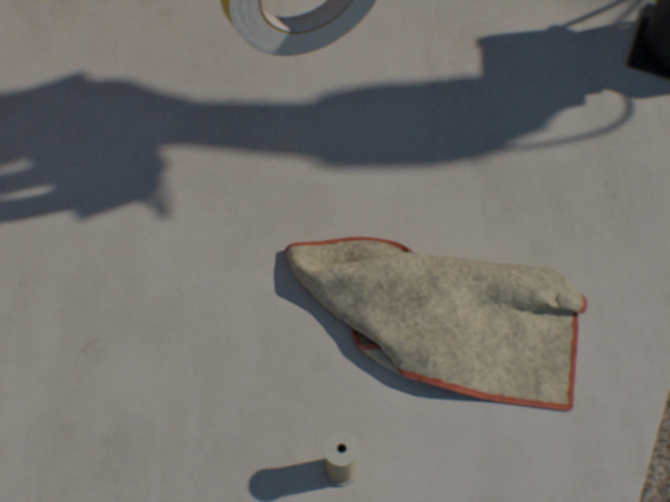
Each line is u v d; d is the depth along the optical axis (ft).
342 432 2.494
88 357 2.755
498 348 2.731
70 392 2.710
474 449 2.639
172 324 2.798
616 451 2.634
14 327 2.794
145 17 3.279
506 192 2.984
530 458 2.627
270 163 3.029
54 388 2.715
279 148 3.052
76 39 3.240
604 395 2.703
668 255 2.890
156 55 3.209
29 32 3.254
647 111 3.113
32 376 2.730
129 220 2.944
